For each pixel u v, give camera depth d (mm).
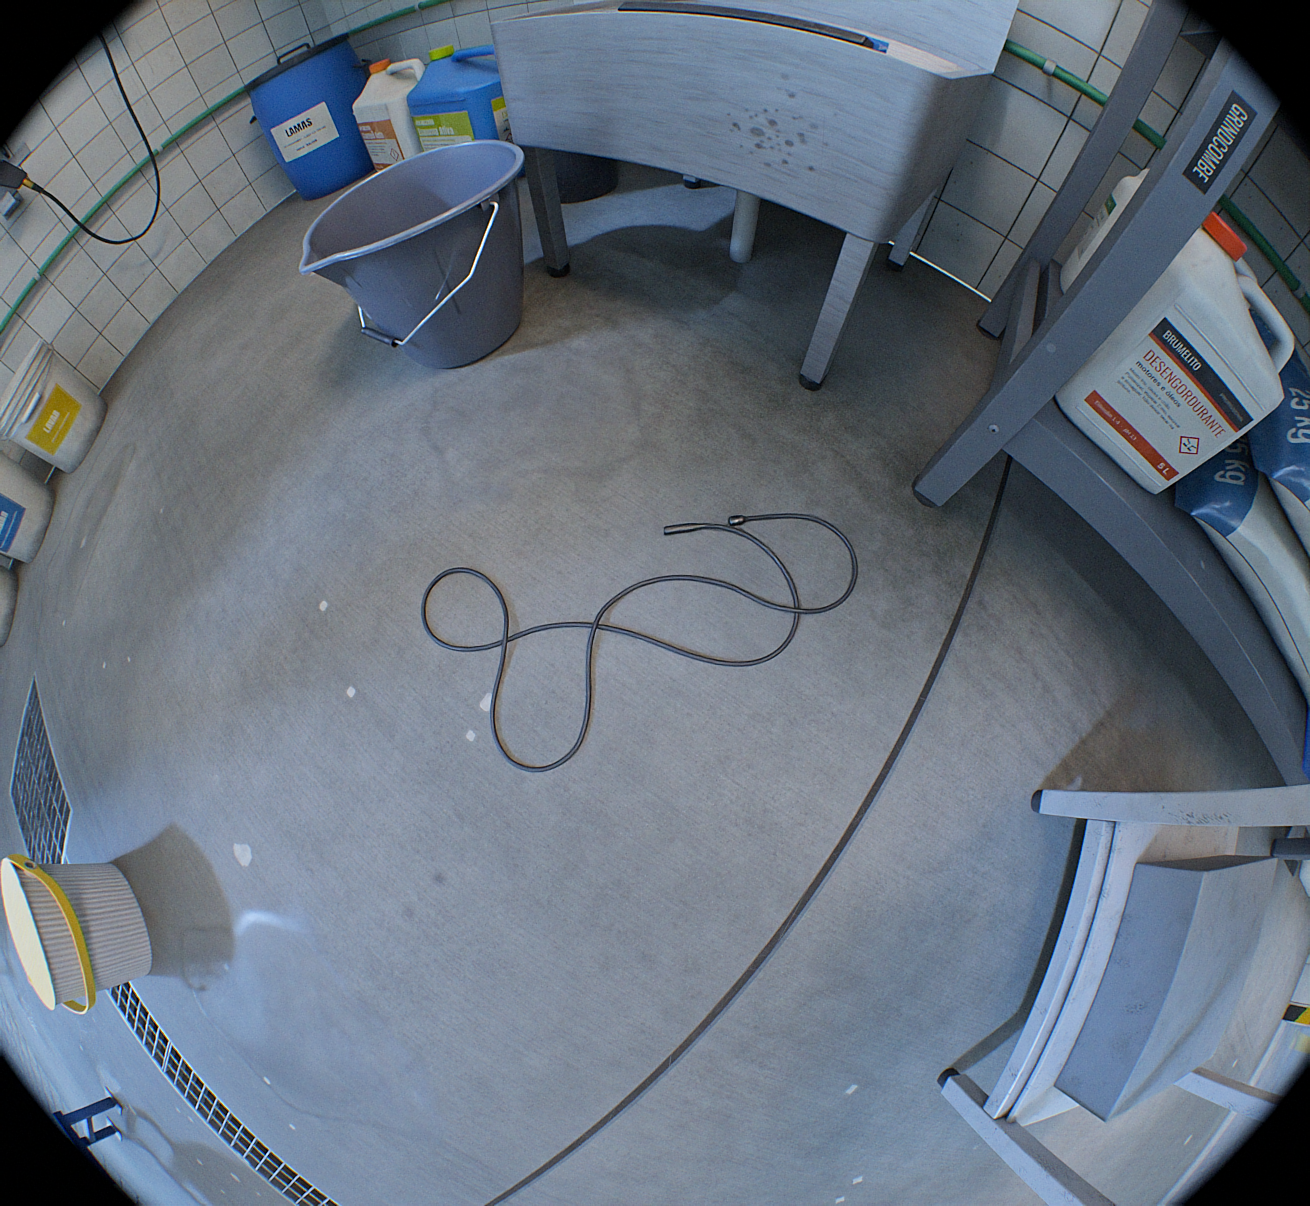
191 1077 267
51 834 384
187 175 581
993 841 441
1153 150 214
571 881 444
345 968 396
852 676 504
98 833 402
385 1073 349
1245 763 423
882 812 460
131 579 547
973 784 463
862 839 452
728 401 608
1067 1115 263
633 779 475
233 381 670
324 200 912
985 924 410
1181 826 291
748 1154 321
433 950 413
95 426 667
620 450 585
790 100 260
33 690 478
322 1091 321
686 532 553
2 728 423
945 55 298
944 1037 364
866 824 457
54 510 622
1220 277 132
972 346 661
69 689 479
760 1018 392
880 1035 375
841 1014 388
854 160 287
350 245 473
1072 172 313
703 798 469
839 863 445
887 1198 261
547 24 247
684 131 342
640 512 560
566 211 768
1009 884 423
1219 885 182
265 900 413
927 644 513
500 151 438
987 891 423
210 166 632
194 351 726
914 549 547
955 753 475
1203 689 476
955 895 425
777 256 714
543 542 550
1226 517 268
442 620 524
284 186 944
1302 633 218
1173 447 273
